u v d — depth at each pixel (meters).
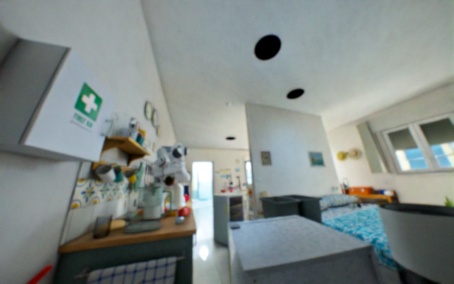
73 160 0.504
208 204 6.261
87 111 0.481
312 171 2.811
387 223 0.444
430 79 2.204
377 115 3.396
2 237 0.337
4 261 0.341
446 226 0.327
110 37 0.761
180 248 0.648
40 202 0.434
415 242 0.366
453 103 2.266
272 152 2.601
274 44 1.494
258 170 2.375
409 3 1.157
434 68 1.954
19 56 0.338
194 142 5.411
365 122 3.570
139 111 1.321
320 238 0.483
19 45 0.346
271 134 2.734
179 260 0.631
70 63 0.394
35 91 0.328
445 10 1.204
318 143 3.161
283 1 1.156
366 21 1.316
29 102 0.316
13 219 0.361
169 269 0.563
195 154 6.197
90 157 0.510
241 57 1.740
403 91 2.546
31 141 0.304
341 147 4.285
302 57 1.759
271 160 2.535
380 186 3.263
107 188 0.817
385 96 2.711
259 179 2.315
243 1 1.150
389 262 0.905
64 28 0.480
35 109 0.317
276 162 2.560
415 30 1.397
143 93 1.392
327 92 2.541
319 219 1.224
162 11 1.186
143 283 0.523
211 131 4.337
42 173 0.439
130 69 1.054
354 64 1.877
